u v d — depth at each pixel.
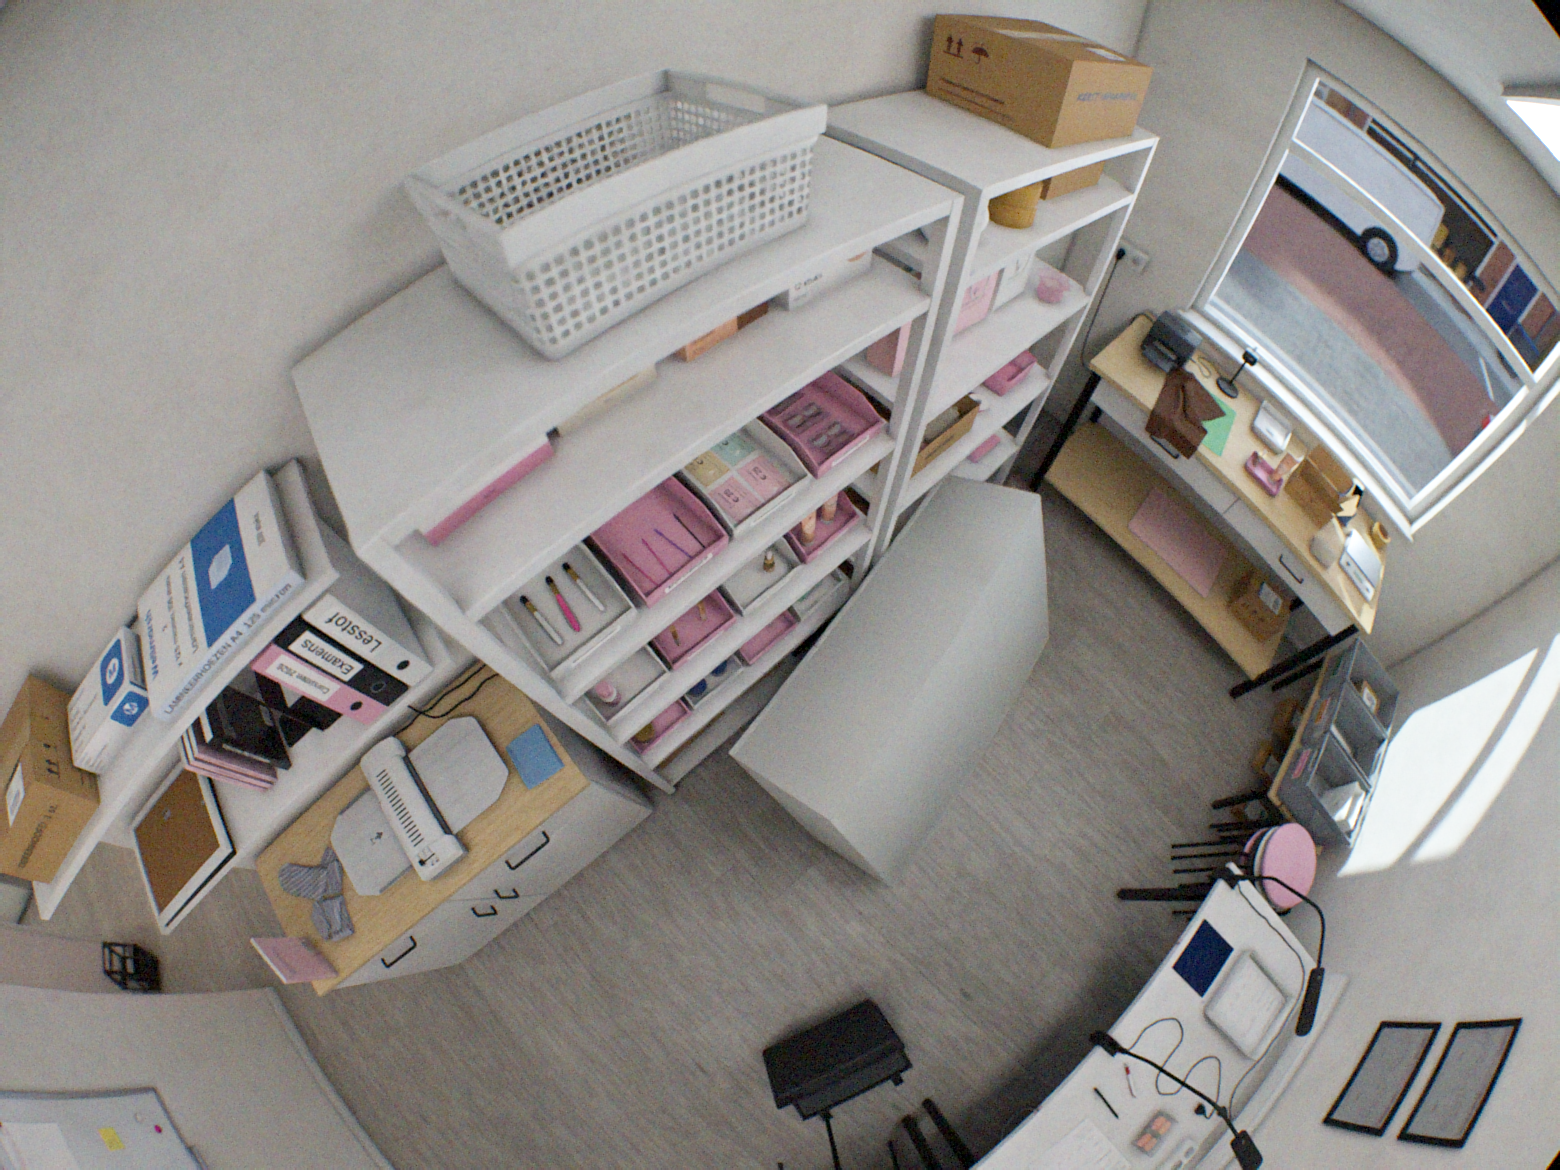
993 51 0.753
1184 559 2.302
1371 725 1.536
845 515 1.585
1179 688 2.258
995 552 1.625
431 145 0.532
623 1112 1.596
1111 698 2.255
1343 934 1.099
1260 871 1.414
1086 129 0.840
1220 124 1.220
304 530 0.637
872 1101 1.615
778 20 0.672
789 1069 1.446
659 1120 1.587
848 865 2.019
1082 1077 1.060
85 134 0.160
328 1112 1.350
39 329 0.250
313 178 0.450
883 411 1.742
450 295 0.629
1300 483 1.567
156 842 0.710
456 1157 1.430
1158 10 1.035
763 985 1.832
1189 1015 1.094
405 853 1.157
